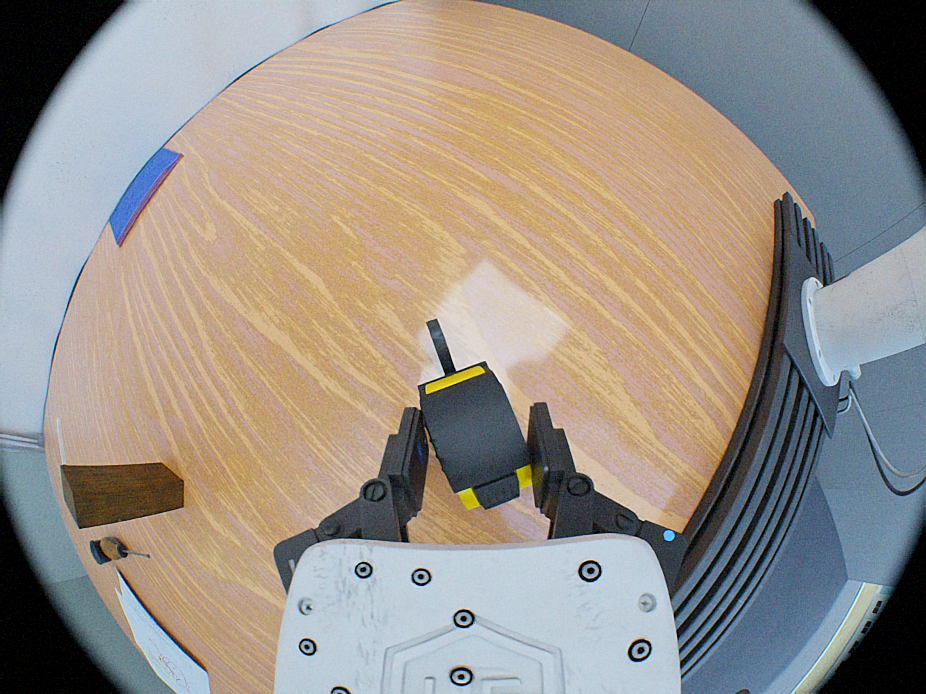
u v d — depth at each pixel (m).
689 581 0.130
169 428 0.178
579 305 0.211
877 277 0.066
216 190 0.232
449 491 0.182
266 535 0.167
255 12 0.189
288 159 0.238
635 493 0.183
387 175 0.231
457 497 0.182
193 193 0.232
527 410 0.195
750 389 0.198
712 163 0.265
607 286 0.215
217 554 0.158
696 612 0.127
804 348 0.164
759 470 0.147
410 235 0.218
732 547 0.134
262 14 0.205
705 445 0.191
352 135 0.244
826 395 0.155
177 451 0.175
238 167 0.238
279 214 0.222
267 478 0.178
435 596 0.053
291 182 0.230
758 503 0.141
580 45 0.322
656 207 0.236
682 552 0.068
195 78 0.217
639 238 0.226
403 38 0.307
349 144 0.241
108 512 0.073
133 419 0.175
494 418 0.125
